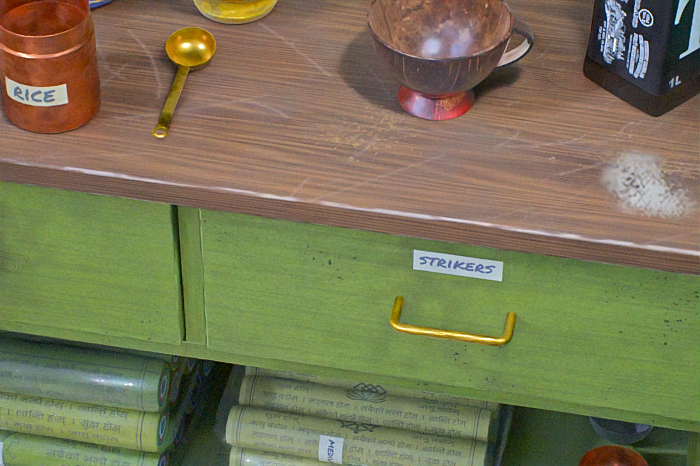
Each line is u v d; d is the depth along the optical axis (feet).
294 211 4.959
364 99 5.246
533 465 6.253
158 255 5.207
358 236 5.025
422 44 5.270
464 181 4.990
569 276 4.972
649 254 4.823
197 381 6.381
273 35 5.464
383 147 5.092
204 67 5.348
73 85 5.046
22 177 5.067
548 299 5.037
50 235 5.237
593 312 5.036
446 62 4.951
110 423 5.957
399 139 5.118
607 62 5.212
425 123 5.170
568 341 5.118
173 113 5.193
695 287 4.915
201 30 5.358
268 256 5.131
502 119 5.186
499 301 5.075
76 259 5.276
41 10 5.162
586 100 5.251
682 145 5.109
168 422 6.085
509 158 5.062
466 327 5.157
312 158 5.055
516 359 5.197
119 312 5.376
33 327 5.520
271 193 4.948
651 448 6.314
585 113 5.208
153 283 5.278
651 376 5.141
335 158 5.056
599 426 6.227
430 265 5.039
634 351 5.096
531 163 5.048
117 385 5.842
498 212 4.900
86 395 5.875
